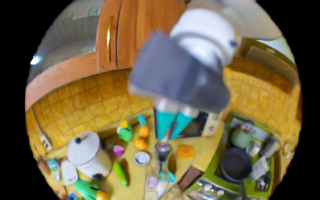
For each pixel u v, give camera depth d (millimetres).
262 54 184
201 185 379
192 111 117
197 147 544
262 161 180
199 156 474
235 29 54
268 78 311
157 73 57
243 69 492
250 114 545
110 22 138
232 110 691
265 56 176
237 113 629
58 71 101
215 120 523
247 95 535
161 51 52
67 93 305
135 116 766
